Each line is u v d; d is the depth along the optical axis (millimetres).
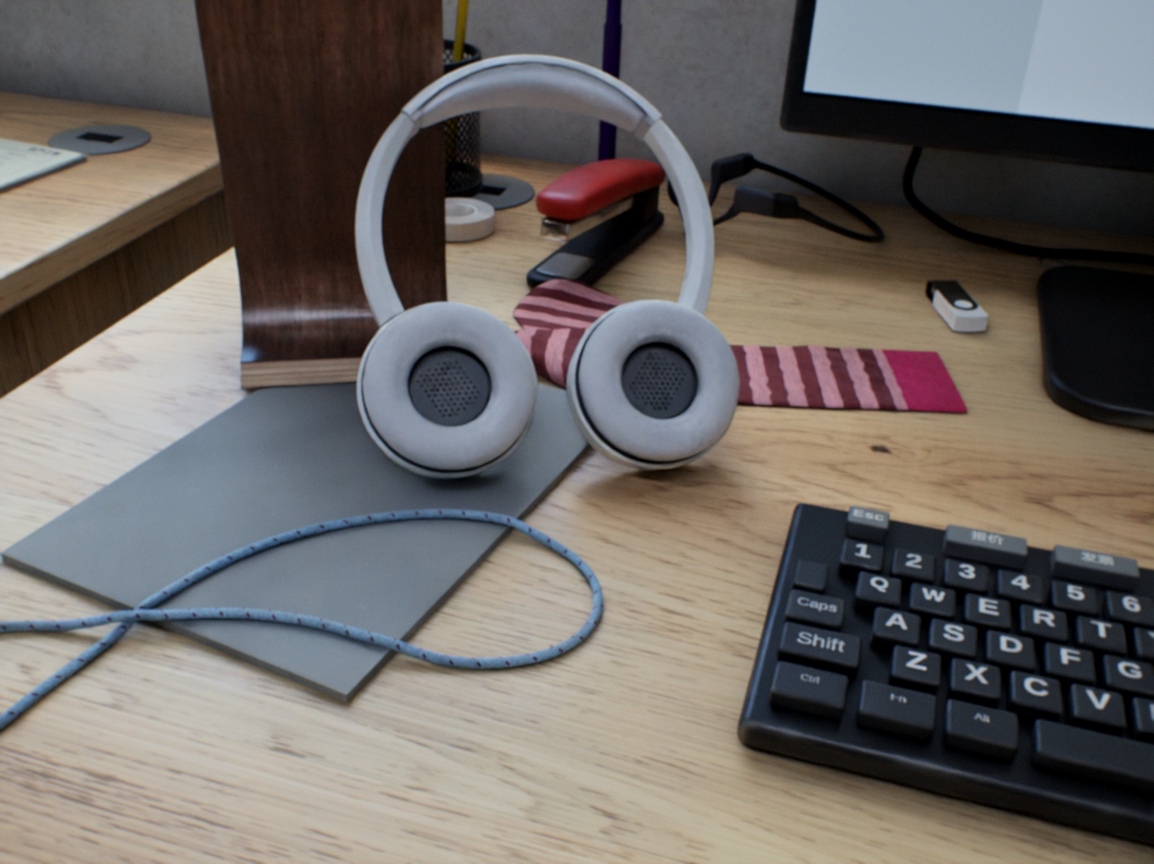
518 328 640
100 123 943
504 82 515
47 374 579
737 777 366
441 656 404
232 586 434
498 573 452
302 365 571
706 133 851
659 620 431
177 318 638
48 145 890
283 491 489
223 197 905
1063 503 506
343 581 438
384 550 456
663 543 472
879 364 610
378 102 530
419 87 528
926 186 823
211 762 365
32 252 710
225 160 538
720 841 345
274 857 335
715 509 494
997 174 804
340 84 521
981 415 571
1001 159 798
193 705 386
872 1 561
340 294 593
